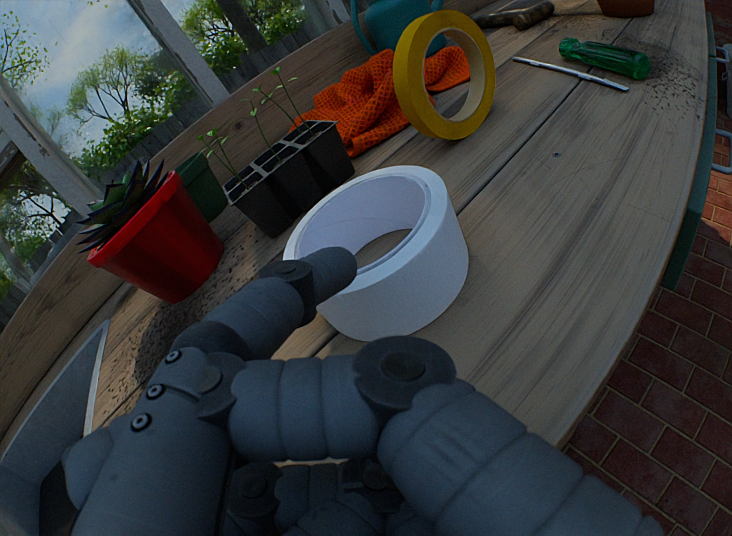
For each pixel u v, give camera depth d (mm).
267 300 74
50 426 405
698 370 552
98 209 238
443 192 145
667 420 540
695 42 175
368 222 214
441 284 143
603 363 98
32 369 453
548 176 177
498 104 272
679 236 204
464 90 333
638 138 154
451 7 654
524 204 173
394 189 188
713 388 490
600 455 601
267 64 2895
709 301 630
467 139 255
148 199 279
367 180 191
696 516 308
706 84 141
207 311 276
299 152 274
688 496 367
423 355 51
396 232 217
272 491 61
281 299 77
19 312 415
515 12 424
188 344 56
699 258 723
